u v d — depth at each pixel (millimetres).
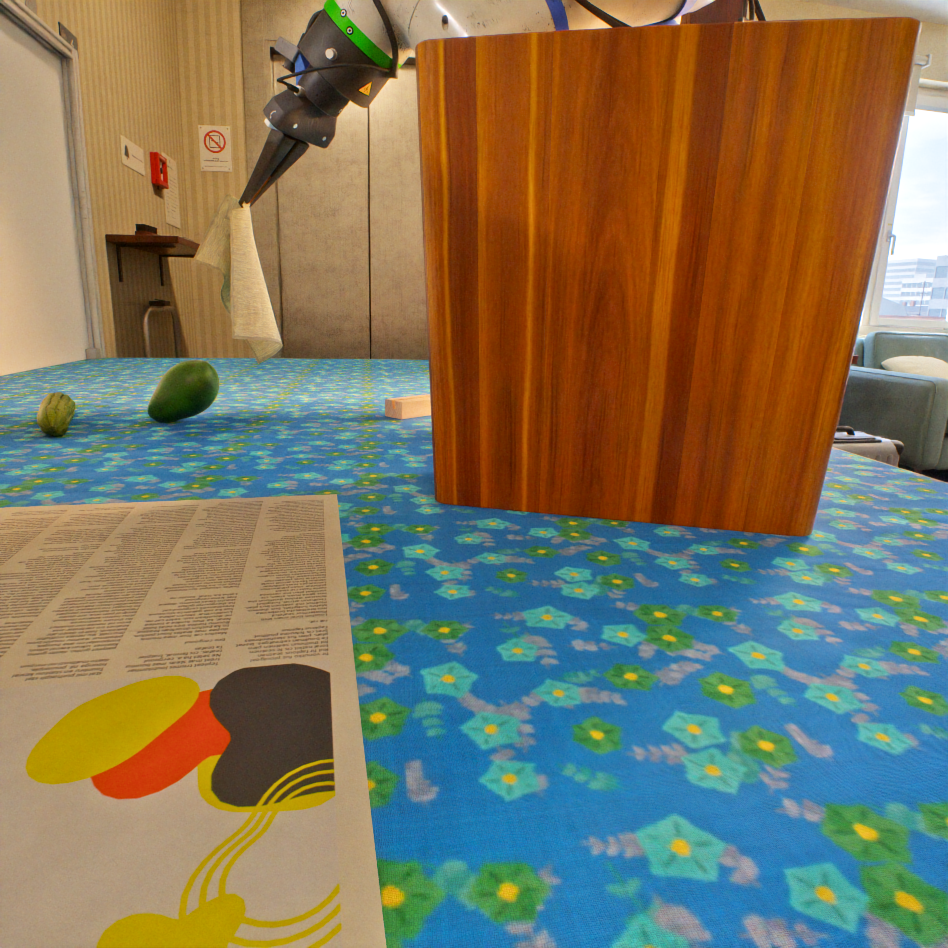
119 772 198
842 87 356
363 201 3258
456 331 448
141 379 1229
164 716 227
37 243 1395
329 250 3292
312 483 535
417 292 3416
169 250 2419
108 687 243
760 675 264
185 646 275
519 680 257
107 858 166
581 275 418
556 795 195
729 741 222
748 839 179
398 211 3297
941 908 156
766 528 437
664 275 407
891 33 344
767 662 274
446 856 172
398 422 829
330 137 797
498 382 451
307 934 148
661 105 380
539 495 468
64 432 692
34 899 153
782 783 202
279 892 159
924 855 173
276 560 371
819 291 389
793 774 206
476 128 408
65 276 1531
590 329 427
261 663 264
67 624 289
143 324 2292
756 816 188
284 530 421
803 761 212
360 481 545
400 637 289
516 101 398
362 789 196
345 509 469
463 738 221
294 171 3171
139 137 2402
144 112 2454
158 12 2603
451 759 210
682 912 156
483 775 203
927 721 234
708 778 204
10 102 1275
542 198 410
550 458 458
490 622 305
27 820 177
